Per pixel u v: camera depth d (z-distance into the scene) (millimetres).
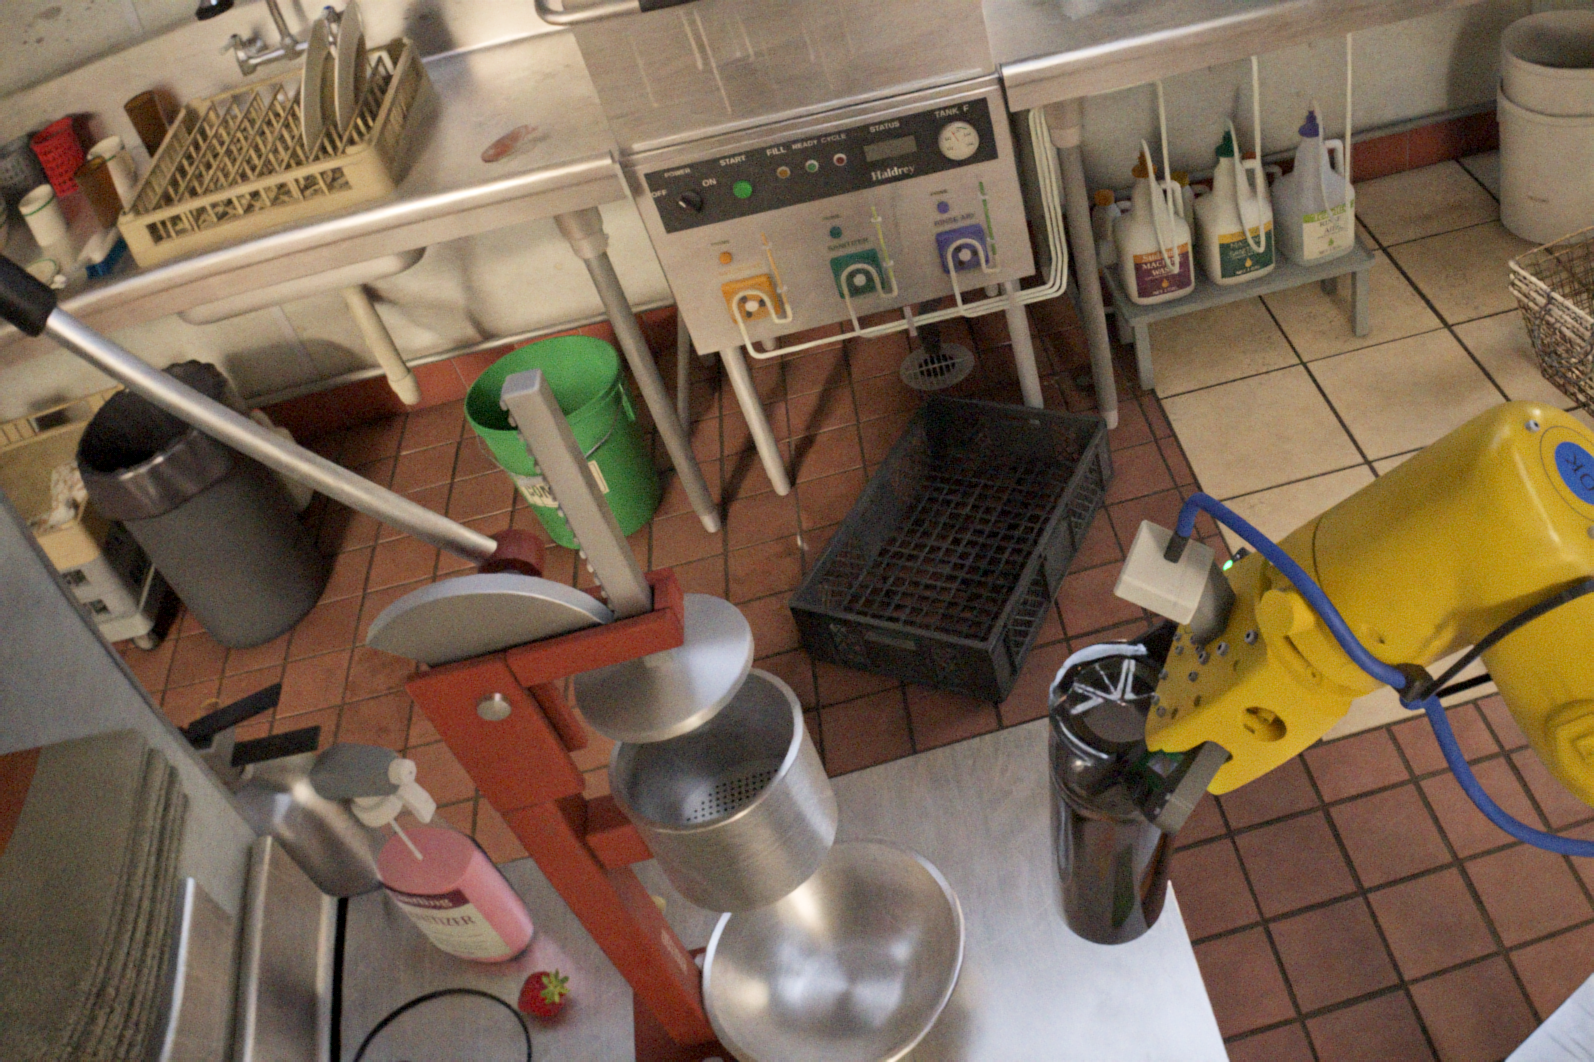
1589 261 2696
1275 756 574
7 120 2495
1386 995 1818
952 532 2636
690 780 888
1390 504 504
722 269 2397
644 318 3229
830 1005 1002
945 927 999
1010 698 2309
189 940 498
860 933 1046
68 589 891
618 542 691
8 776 518
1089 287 2585
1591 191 3027
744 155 2271
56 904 461
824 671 2413
